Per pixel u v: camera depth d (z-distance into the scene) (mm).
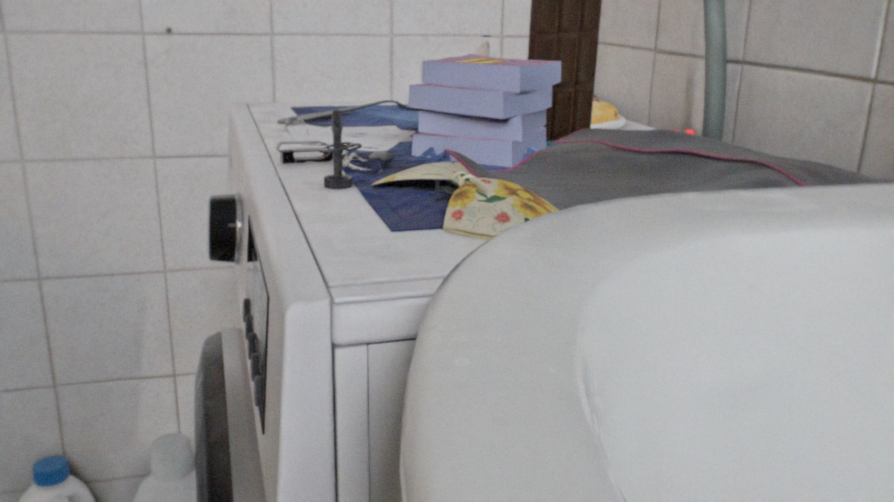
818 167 502
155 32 966
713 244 263
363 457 334
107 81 968
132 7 951
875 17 539
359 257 358
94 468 1110
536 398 151
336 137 477
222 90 1004
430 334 181
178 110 998
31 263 1008
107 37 954
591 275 223
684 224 271
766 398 264
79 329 1048
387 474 342
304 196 463
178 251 1050
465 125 560
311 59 1021
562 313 195
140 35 963
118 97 977
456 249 372
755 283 270
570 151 552
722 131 690
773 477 248
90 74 961
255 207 461
